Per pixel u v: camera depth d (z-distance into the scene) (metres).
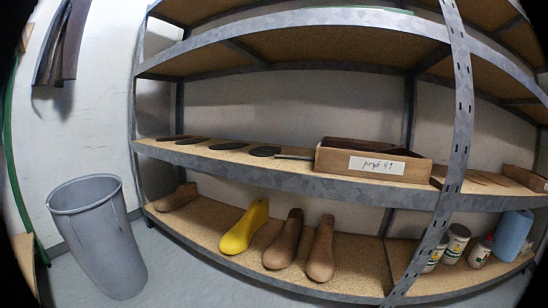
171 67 0.563
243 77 0.645
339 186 0.284
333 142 0.489
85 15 0.170
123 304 0.219
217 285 0.431
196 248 0.489
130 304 0.235
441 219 0.213
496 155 0.293
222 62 0.572
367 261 0.425
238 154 0.429
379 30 0.257
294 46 0.422
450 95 0.371
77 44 0.200
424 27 0.172
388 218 0.523
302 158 0.399
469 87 0.157
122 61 0.496
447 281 0.235
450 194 0.202
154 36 0.612
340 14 0.226
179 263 0.486
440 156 0.424
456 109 0.179
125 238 0.305
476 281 0.157
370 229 0.561
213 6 0.553
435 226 0.219
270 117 0.633
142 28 0.444
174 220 0.581
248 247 0.501
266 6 0.550
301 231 0.605
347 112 0.531
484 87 0.256
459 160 0.189
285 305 0.380
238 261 0.434
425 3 0.306
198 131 0.781
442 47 0.203
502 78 0.139
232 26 0.303
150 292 0.317
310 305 0.378
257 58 0.488
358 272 0.386
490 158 0.312
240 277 0.482
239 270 0.428
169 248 0.548
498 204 0.140
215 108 0.720
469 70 0.148
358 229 0.580
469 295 0.172
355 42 0.341
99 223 0.222
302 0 0.496
